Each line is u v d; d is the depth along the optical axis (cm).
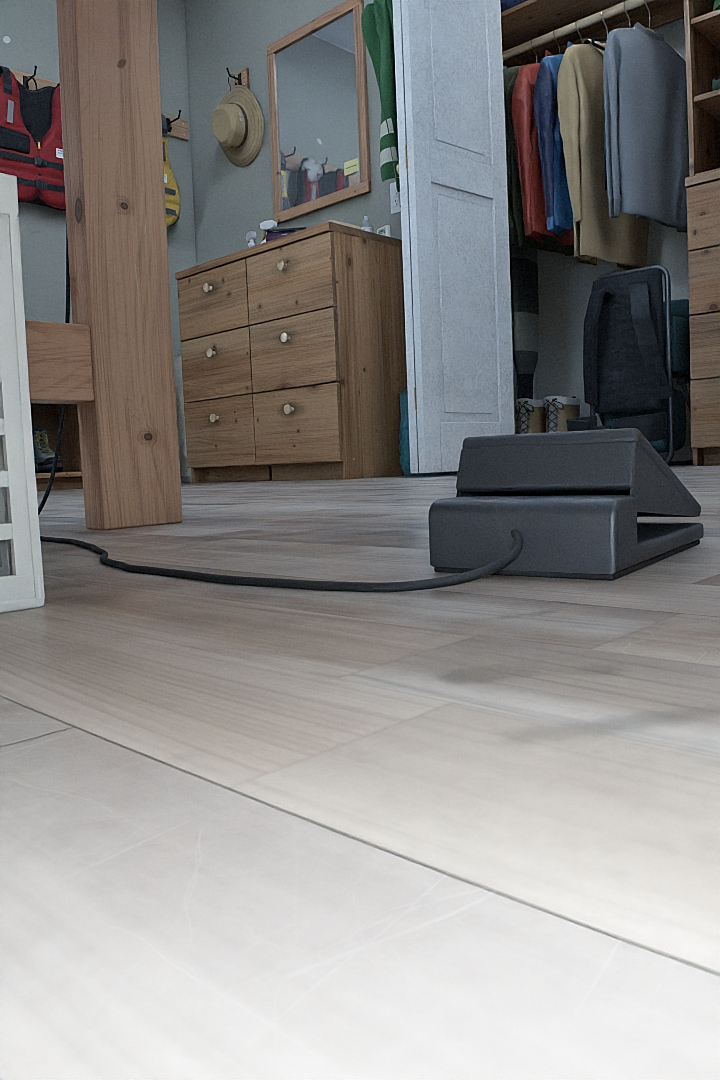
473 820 11.9
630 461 35.6
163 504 81.6
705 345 271.0
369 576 38.2
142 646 24.8
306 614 29.1
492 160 276.0
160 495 81.3
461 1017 7.6
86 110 73.7
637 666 20.1
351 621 27.5
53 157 330.5
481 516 36.8
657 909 9.3
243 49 359.8
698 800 12.2
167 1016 7.8
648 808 12.0
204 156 385.6
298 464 305.2
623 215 299.2
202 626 27.6
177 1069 7.0
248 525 75.5
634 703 17.1
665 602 28.5
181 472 366.9
